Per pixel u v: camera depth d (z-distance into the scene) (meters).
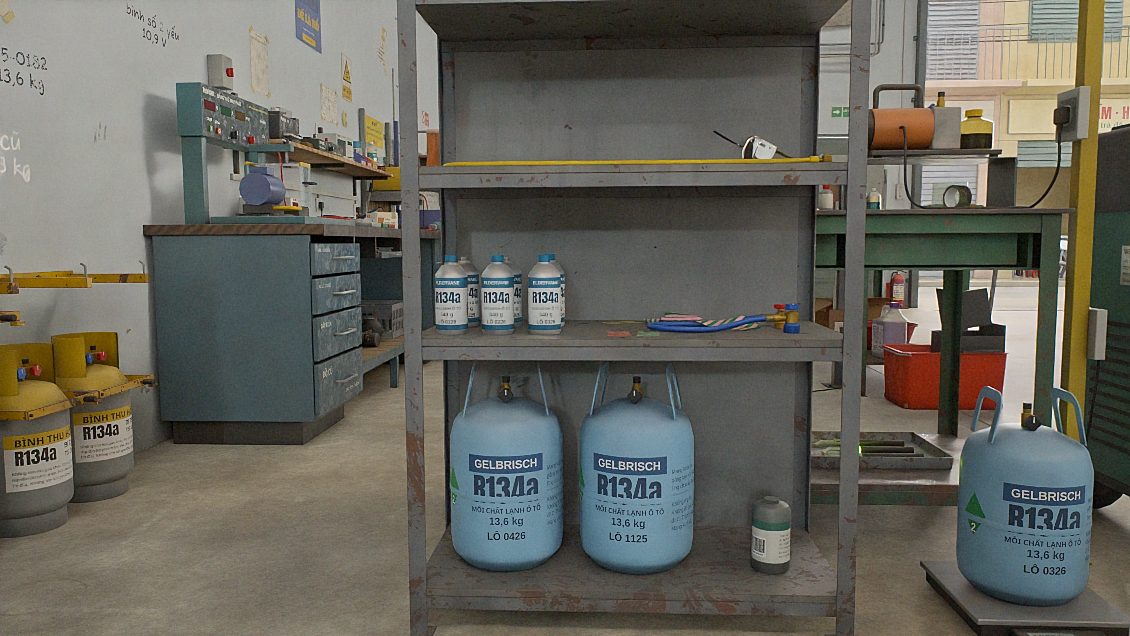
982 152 2.047
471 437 1.685
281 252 3.130
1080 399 2.004
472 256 1.971
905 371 3.846
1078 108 1.918
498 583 1.663
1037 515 1.608
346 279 3.498
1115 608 1.646
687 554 1.739
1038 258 2.071
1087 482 1.618
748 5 1.648
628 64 1.912
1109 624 1.587
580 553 1.822
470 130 1.945
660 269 1.949
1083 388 2.001
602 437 1.679
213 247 3.143
